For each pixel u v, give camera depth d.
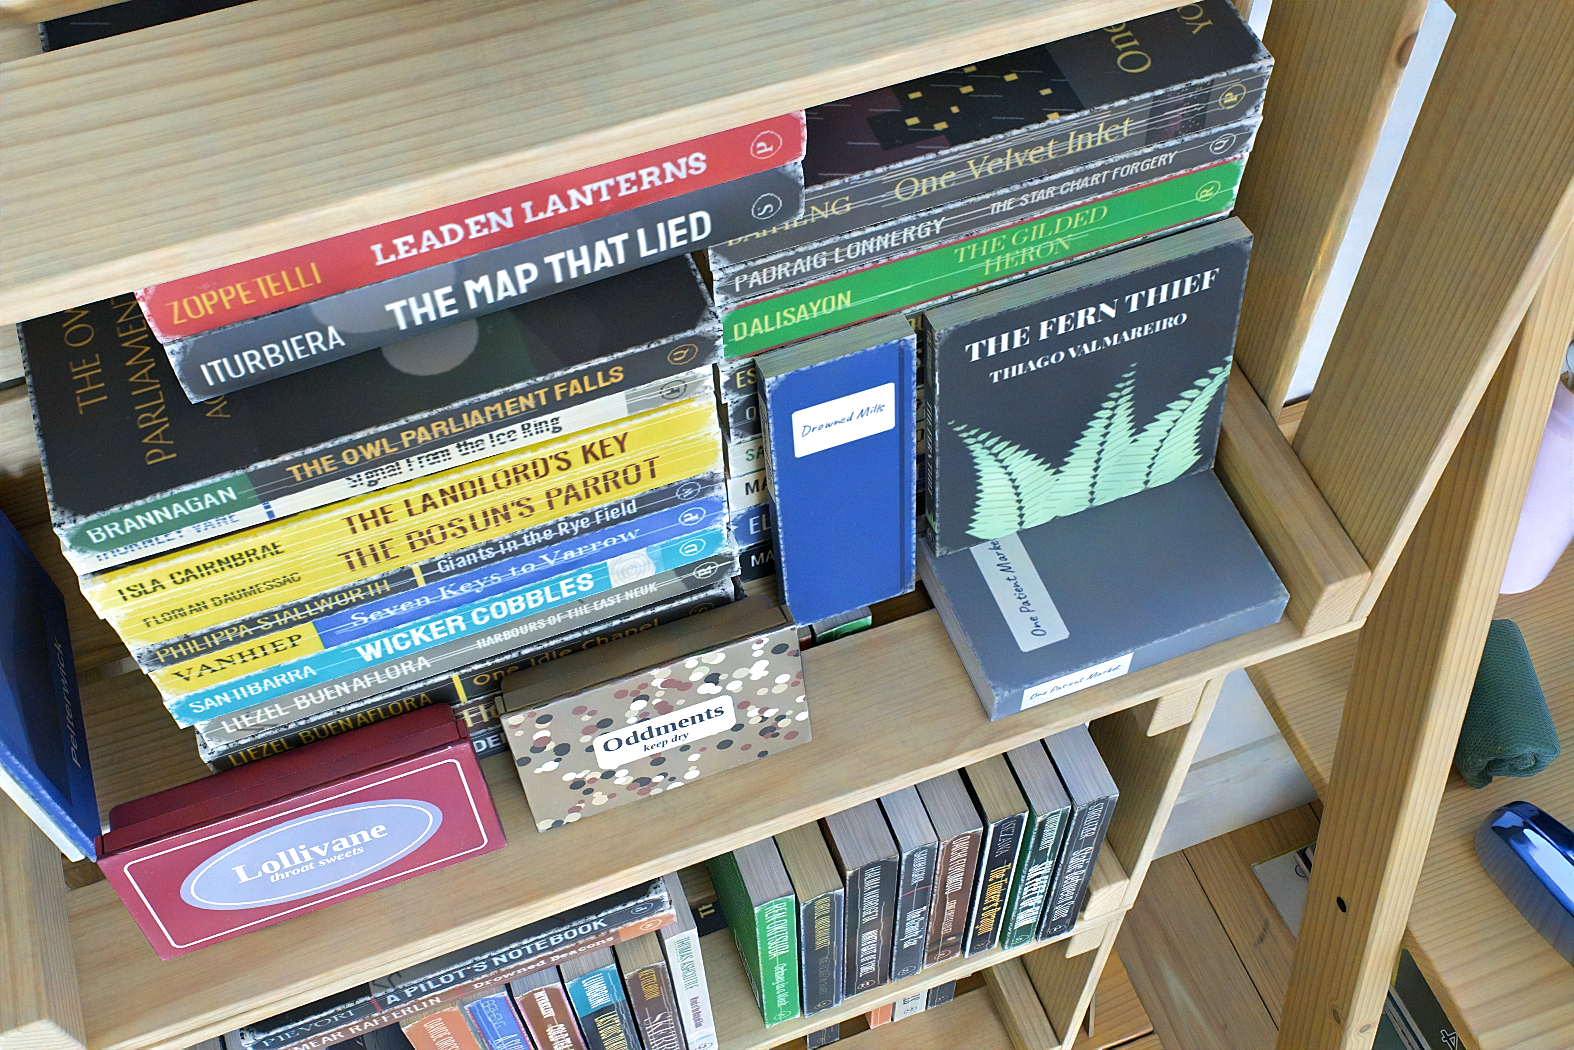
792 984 0.864
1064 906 0.894
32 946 0.607
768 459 0.635
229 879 0.622
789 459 0.631
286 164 0.351
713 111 0.360
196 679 0.574
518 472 0.542
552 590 0.607
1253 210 0.683
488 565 0.579
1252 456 0.708
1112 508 0.717
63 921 0.643
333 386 0.509
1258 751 1.636
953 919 0.875
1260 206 0.676
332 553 0.543
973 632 0.687
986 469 0.674
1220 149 0.602
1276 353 0.700
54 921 0.632
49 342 0.521
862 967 0.882
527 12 0.374
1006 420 0.657
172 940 0.634
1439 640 0.798
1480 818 1.007
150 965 0.643
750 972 0.891
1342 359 0.652
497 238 0.492
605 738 0.641
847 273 0.585
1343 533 0.687
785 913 0.780
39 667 0.659
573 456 0.546
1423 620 0.806
